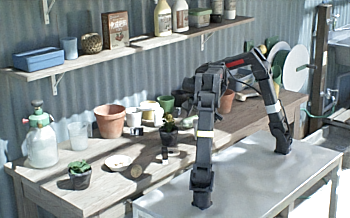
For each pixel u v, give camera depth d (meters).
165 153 2.079
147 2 2.564
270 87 2.045
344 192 3.394
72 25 2.269
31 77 1.912
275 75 2.933
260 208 1.729
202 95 1.740
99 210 1.884
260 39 3.433
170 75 2.835
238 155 2.117
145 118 2.564
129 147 2.260
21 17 2.070
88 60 2.109
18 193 2.174
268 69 2.039
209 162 1.722
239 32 3.233
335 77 4.421
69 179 1.993
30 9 2.100
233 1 2.853
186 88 2.190
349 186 3.467
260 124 2.552
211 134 1.728
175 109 2.593
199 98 1.774
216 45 3.072
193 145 2.264
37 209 2.331
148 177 2.002
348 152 3.882
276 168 2.000
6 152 2.160
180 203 1.771
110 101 2.541
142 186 1.987
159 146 2.263
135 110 2.528
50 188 1.929
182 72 2.887
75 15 2.257
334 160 2.064
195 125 2.279
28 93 2.179
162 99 2.683
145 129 2.449
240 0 3.164
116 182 1.961
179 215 1.699
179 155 2.172
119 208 1.962
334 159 2.064
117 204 1.949
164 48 2.741
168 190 1.857
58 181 1.979
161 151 2.109
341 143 4.038
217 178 1.934
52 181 1.980
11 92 2.113
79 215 1.806
